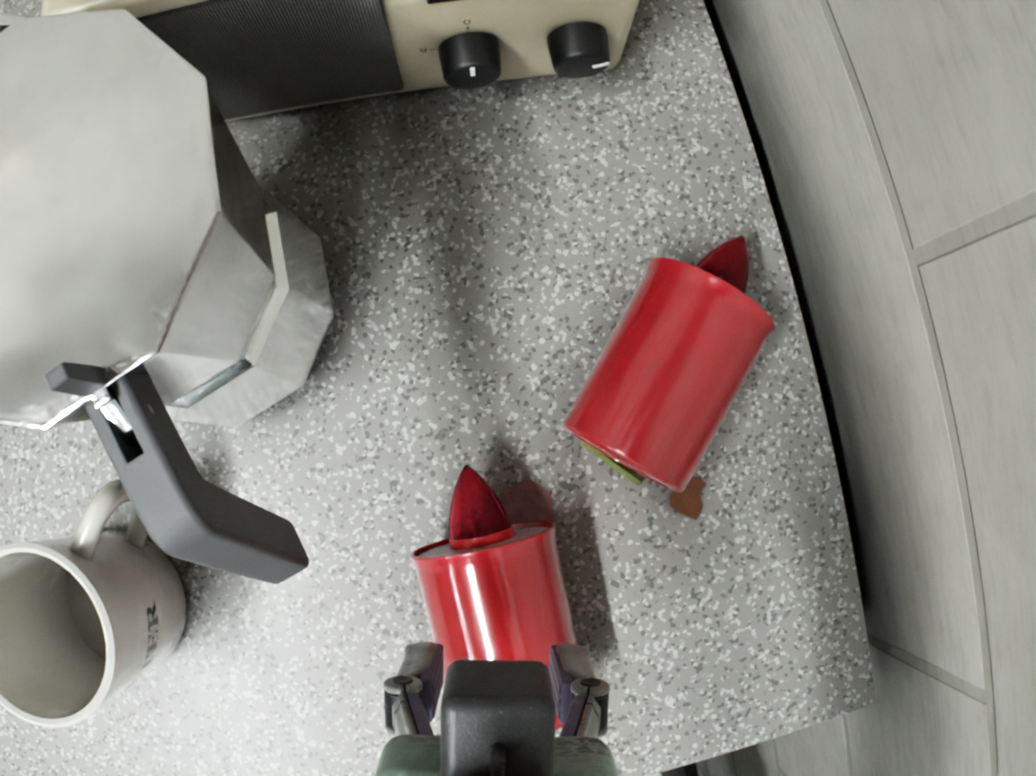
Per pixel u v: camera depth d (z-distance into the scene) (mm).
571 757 169
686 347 335
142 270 195
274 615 389
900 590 387
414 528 393
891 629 405
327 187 402
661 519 396
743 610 394
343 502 393
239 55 320
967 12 224
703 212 405
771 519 397
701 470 397
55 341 193
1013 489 270
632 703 390
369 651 389
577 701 224
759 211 406
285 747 385
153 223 196
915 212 301
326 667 388
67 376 173
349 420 395
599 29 341
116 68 198
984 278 263
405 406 396
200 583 389
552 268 401
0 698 290
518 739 152
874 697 392
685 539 395
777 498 397
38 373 193
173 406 308
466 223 402
